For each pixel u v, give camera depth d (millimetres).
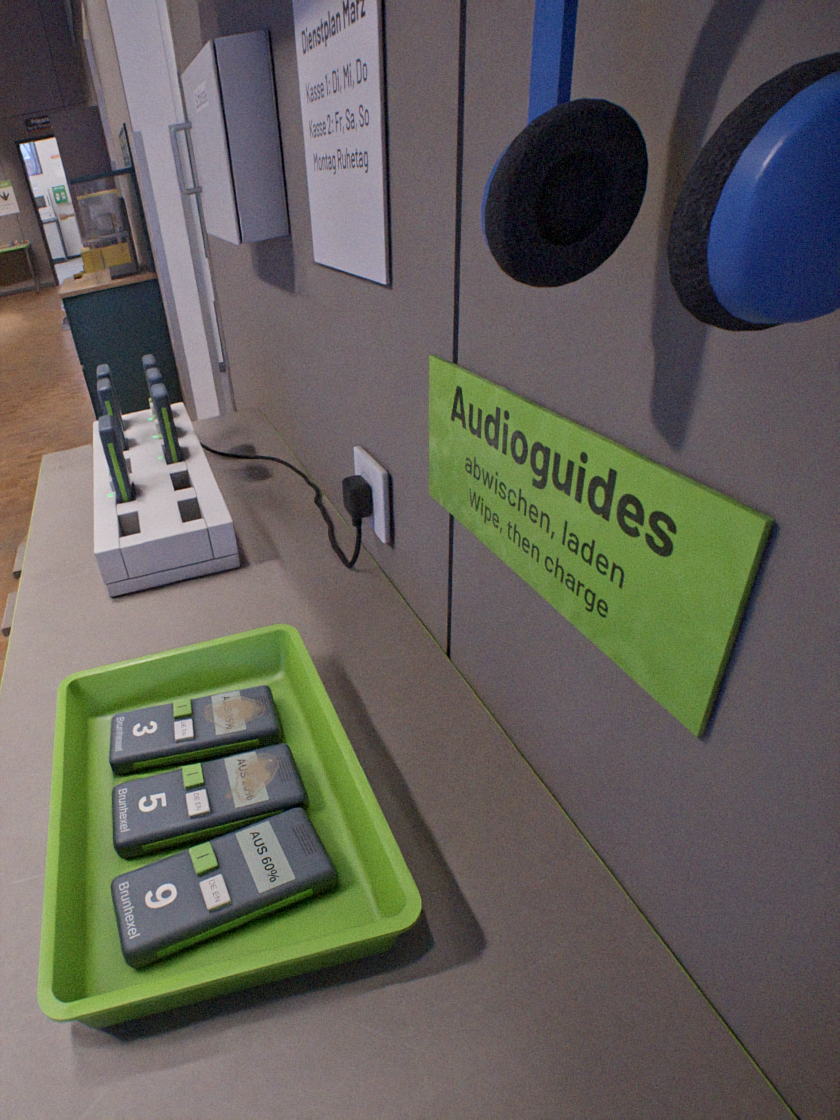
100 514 866
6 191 10741
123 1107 367
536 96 242
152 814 499
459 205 428
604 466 335
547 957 394
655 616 325
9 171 10614
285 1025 387
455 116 404
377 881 435
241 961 373
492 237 242
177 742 558
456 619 591
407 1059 363
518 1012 373
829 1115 299
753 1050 339
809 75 145
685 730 332
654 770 365
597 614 371
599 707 402
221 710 580
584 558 371
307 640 684
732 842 319
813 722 260
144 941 418
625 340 310
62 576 888
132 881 455
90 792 555
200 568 813
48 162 14562
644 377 303
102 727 623
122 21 2666
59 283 11718
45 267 11410
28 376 5977
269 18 703
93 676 618
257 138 757
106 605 807
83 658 724
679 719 325
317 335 809
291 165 750
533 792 489
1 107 10174
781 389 240
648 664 338
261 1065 372
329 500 948
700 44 239
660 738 353
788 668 265
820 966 285
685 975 374
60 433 4391
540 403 388
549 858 445
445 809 490
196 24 1067
